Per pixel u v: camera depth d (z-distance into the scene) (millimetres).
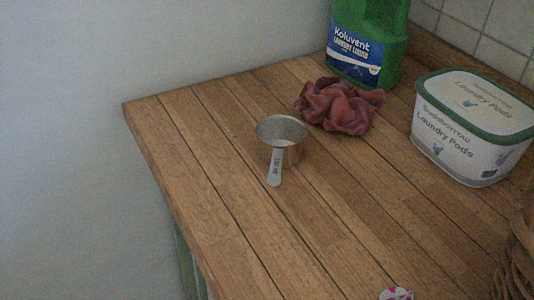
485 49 839
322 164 734
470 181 691
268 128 755
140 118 817
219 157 742
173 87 892
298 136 752
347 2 836
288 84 911
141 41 802
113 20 755
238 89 894
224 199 672
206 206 661
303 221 643
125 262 1133
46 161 853
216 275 574
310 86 817
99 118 853
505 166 679
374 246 612
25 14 685
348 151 759
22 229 920
